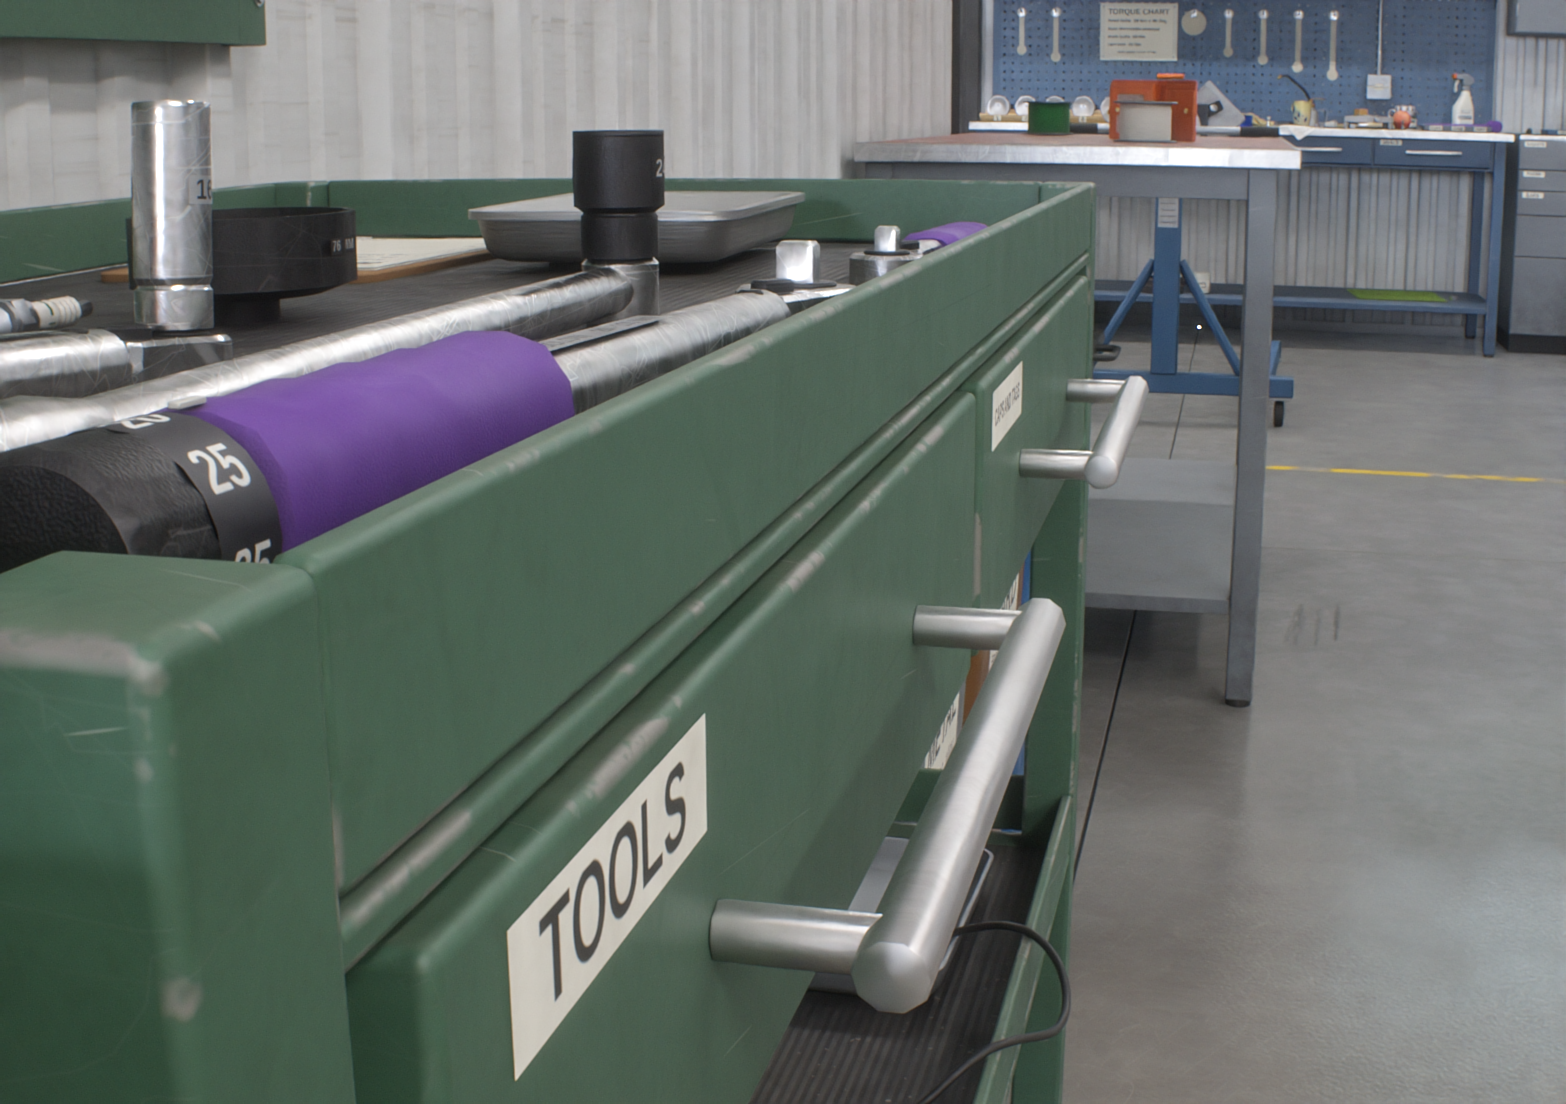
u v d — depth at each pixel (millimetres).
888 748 470
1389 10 7838
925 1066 850
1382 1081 1852
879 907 313
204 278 523
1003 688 424
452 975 205
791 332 352
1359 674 3224
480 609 211
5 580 164
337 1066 178
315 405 270
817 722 386
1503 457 5250
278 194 1130
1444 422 5841
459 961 207
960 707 1669
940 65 3861
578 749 248
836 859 413
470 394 316
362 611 182
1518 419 5910
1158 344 5736
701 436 295
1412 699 3083
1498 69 7821
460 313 517
